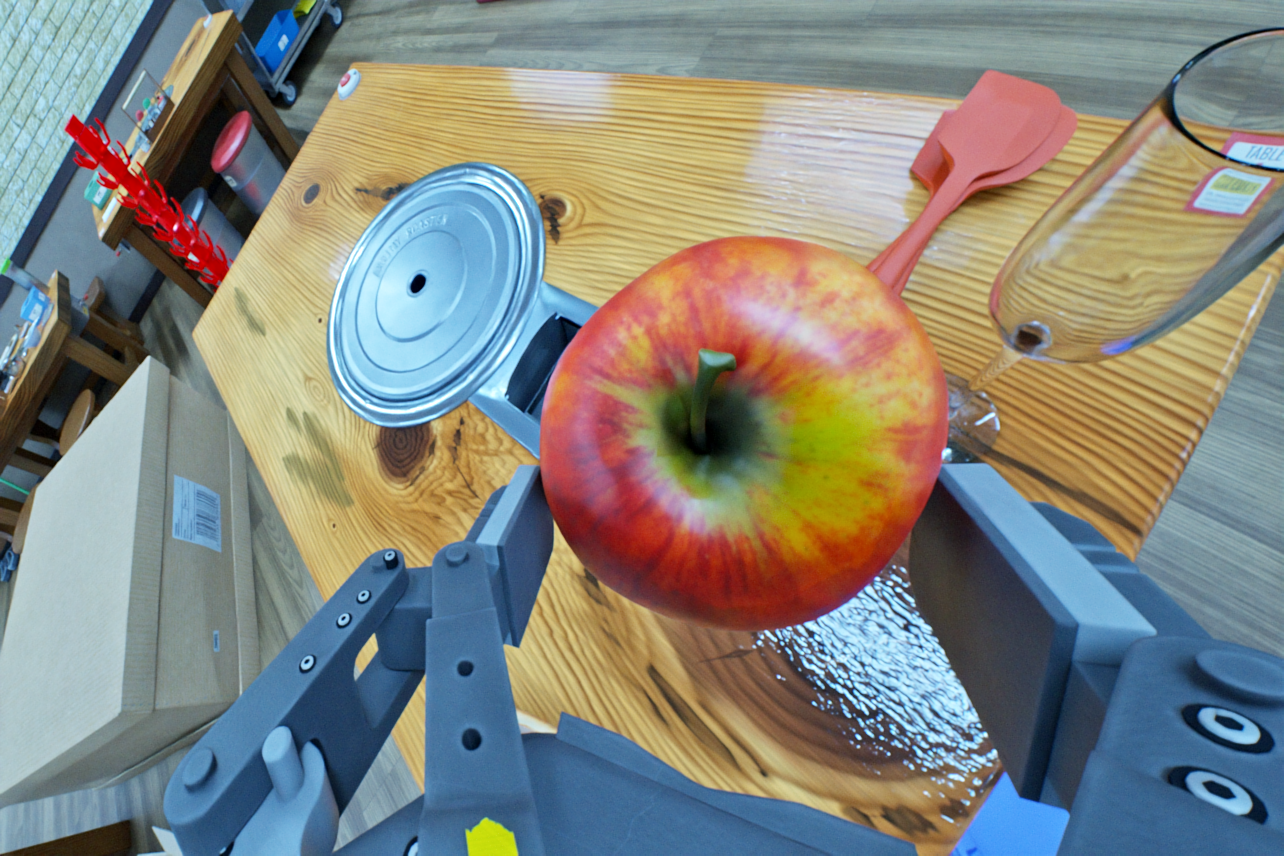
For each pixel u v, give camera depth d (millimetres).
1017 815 423
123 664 1042
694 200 410
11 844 2011
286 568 1523
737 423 64
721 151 409
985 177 275
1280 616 445
